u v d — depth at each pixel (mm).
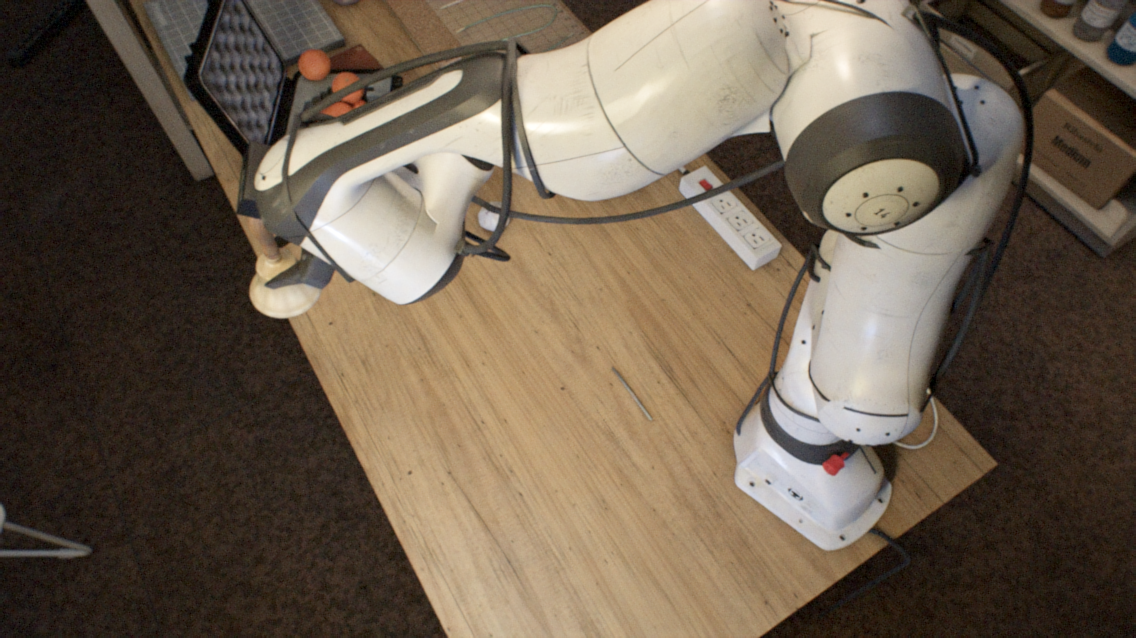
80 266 2094
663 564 983
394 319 1165
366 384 1107
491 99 510
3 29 2590
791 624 1647
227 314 2024
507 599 957
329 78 1333
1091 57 1923
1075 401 1935
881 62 457
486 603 954
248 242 2146
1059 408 1925
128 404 1885
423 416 1083
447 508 1015
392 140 539
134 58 1883
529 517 1011
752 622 948
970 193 539
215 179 2263
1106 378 1971
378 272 641
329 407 1891
